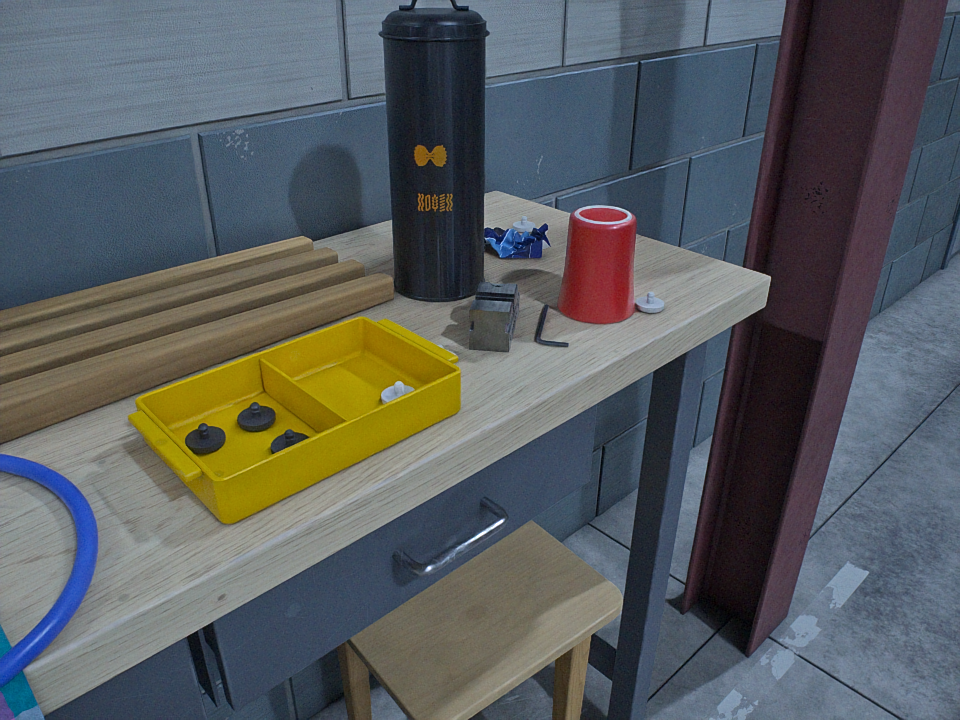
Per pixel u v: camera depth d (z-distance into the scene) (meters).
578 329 0.777
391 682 0.879
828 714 1.351
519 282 0.880
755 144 1.721
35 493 0.547
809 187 1.158
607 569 1.672
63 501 0.531
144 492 0.550
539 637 0.937
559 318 0.799
